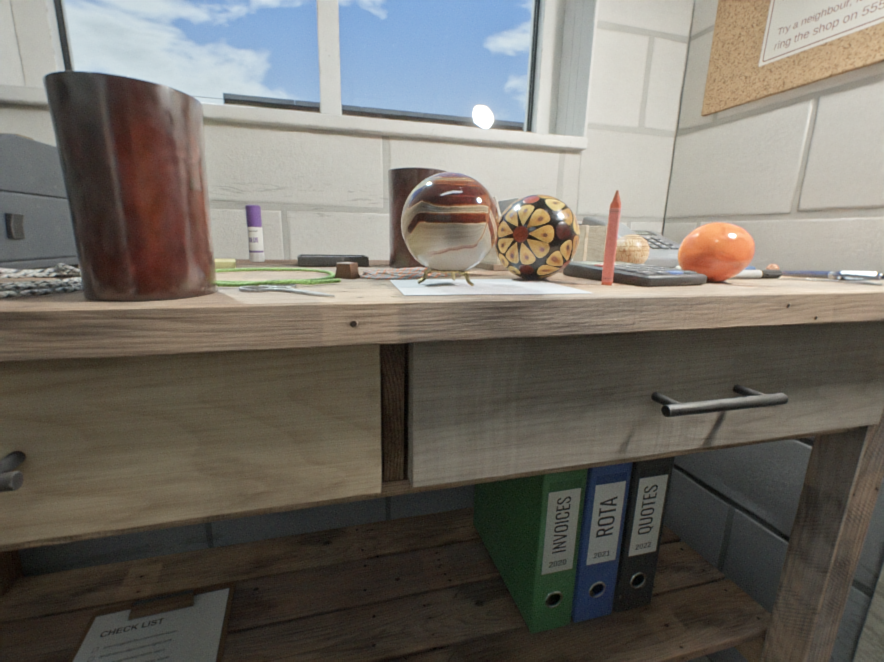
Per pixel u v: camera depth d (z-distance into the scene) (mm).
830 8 679
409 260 626
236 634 700
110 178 275
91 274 291
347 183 831
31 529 311
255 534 947
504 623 729
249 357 324
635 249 625
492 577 831
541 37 990
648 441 450
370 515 1013
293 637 696
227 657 661
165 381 312
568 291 396
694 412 402
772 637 700
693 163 953
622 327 384
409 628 716
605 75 918
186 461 329
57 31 778
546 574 689
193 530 908
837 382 509
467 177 397
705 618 746
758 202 816
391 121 807
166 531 893
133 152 276
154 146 283
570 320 368
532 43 1021
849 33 656
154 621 715
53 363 290
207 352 298
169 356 309
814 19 701
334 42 881
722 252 487
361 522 1011
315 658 662
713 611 761
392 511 1028
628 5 897
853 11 650
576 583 720
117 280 290
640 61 932
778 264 785
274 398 336
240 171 778
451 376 372
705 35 911
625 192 996
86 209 280
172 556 865
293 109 4002
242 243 807
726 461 904
